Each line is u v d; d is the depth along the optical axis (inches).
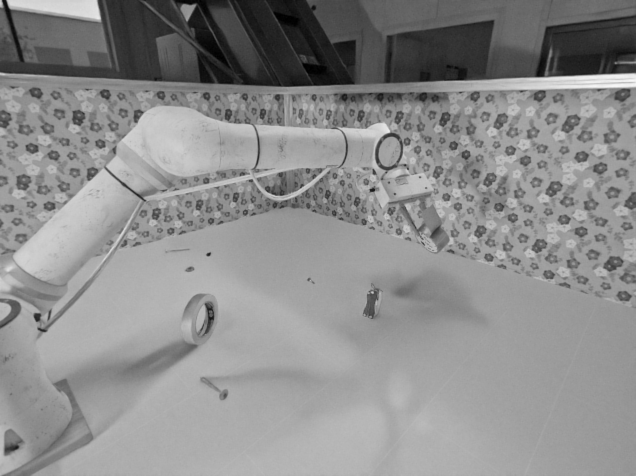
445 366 28.31
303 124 63.38
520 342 31.22
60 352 29.68
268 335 31.91
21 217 41.06
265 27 81.76
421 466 20.55
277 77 78.33
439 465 20.62
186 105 51.36
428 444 21.86
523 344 30.96
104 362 28.56
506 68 117.89
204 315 34.84
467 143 44.02
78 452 21.29
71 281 41.28
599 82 33.24
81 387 26.08
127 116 46.23
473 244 46.92
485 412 24.15
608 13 97.87
